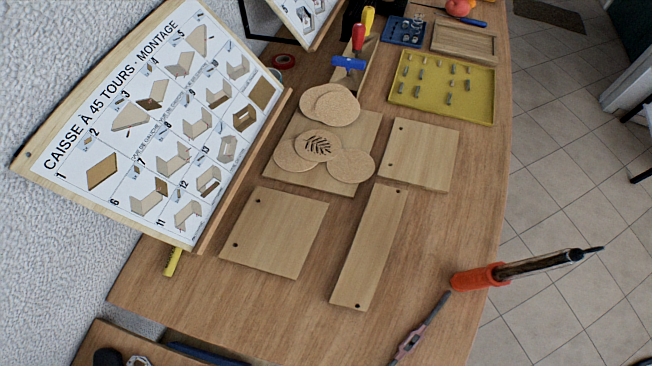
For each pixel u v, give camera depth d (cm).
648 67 130.0
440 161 75.7
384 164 76.4
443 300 60.2
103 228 59.8
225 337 60.8
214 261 69.2
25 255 43.3
